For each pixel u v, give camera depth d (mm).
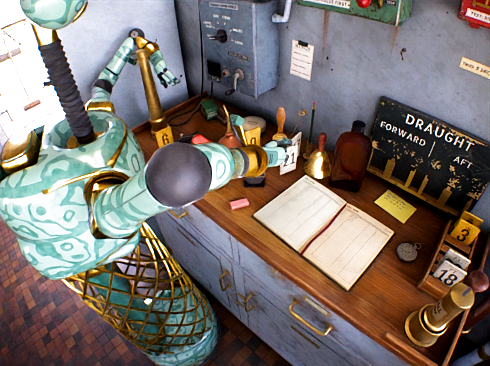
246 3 698
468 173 616
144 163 623
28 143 487
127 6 904
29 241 510
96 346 1288
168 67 1166
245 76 857
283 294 765
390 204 759
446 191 667
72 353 1249
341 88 783
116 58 871
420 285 565
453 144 613
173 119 1114
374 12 505
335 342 705
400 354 485
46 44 400
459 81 542
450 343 461
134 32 857
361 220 715
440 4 484
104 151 503
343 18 660
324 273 623
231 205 770
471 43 481
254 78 837
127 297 877
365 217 722
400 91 662
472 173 608
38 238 499
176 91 1259
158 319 1206
